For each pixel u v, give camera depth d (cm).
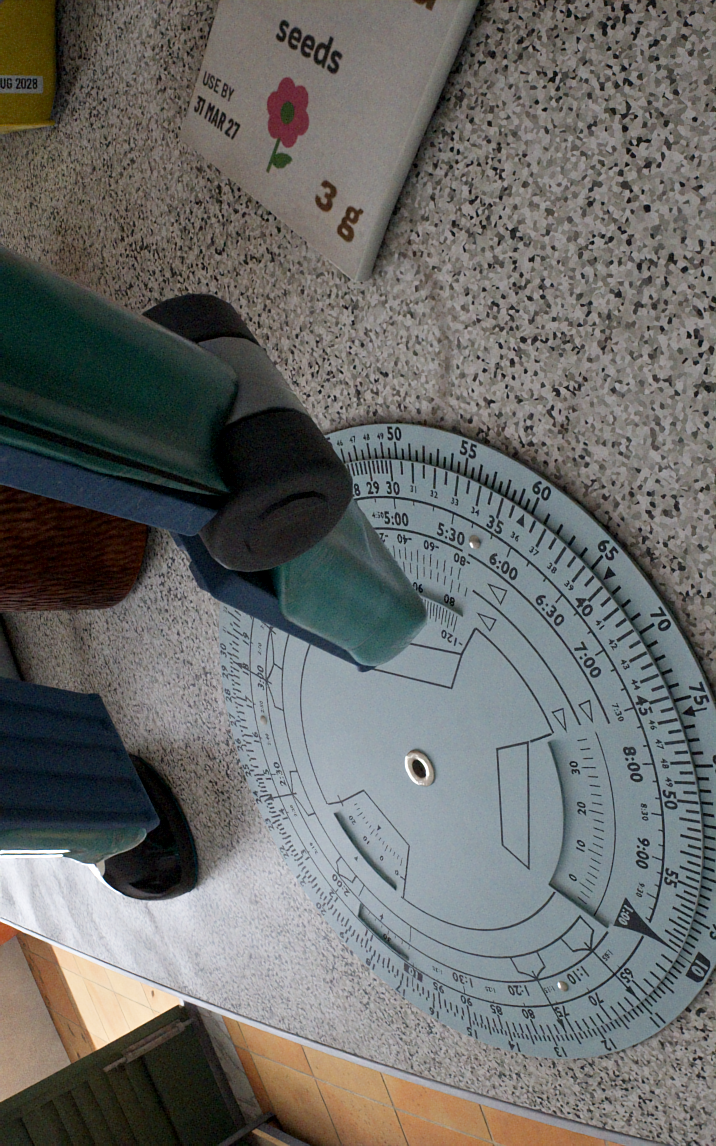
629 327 15.0
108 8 23.4
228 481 8.1
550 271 15.8
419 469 19.2
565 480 16.8
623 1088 19.5
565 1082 21.0
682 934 17.0
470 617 19.2
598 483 16.3
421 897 22.9
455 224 17.0
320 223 19.0
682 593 15.6
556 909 19.5
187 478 7.5
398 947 24.4
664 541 15.6
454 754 20.7
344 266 18.8
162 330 7.7
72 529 26.8
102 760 13.5
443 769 21.1
